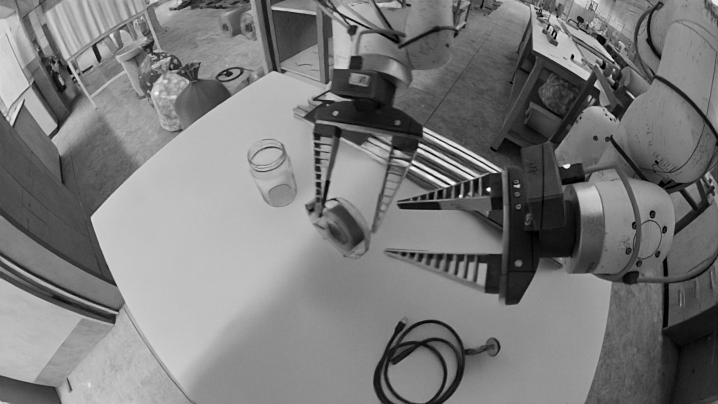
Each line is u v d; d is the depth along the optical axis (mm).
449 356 346
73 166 1653
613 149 152
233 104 726
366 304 404
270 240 471
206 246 457
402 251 229
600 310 348
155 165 583
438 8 203
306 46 1505
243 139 632
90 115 2177
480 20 3959
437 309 395
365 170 572
